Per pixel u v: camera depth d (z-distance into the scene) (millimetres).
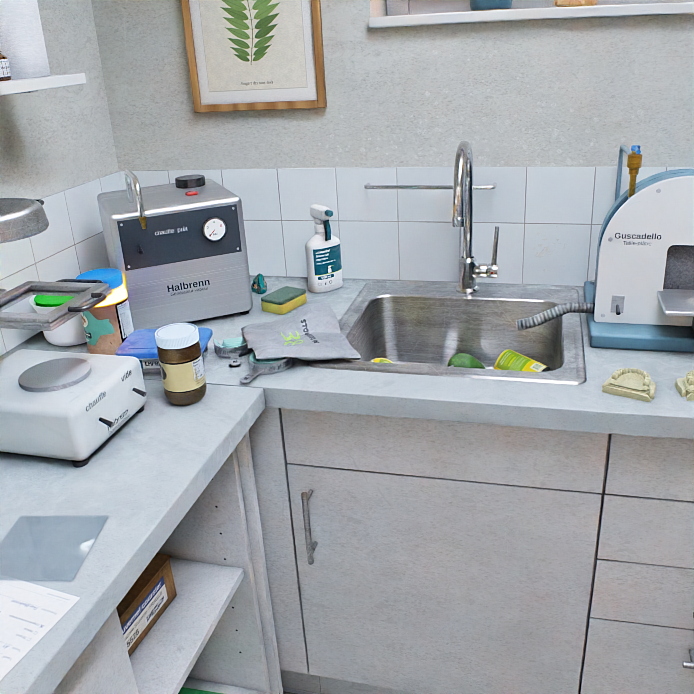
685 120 1490
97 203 1780
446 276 1755
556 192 1610
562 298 1606
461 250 1720
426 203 1696
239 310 1607
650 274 1334
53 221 1620
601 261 1348
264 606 1473
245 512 1382
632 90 1493
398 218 1728
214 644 1532
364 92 1637
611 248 1333
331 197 1749
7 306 1096
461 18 1503
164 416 1199
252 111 1721
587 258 1651
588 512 1260
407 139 1655
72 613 784
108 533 914
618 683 1399
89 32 1714
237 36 1646
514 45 1517
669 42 1439
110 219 1430
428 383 1259
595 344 1352
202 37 1667
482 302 1638
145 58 1735
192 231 1500
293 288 1677
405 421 1281
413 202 1703
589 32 1470
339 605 1501
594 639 1369
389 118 1646
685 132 1499
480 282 1740
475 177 1643
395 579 1434
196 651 1225
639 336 1327
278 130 1724
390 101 1630
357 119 1666
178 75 1731
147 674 1181
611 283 1359
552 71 1519
